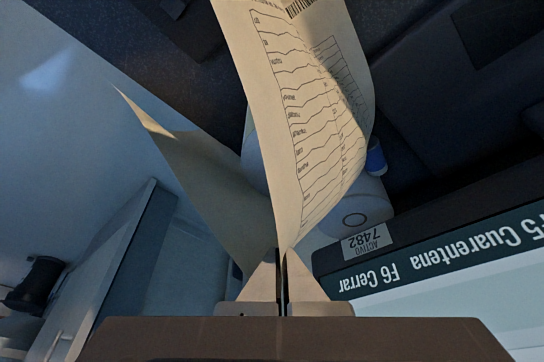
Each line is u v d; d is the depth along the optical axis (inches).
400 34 9.03
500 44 8.46
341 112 5.80
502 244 6.85
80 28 9.27
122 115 53.60
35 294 90.03
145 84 10.67
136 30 9.25
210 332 2.39
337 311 3.10
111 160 62.64
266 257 4.51
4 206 77.41
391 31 8.97
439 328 2.29
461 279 7.09
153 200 65.09
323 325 2.38
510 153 11.90
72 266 104.17
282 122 3.79
